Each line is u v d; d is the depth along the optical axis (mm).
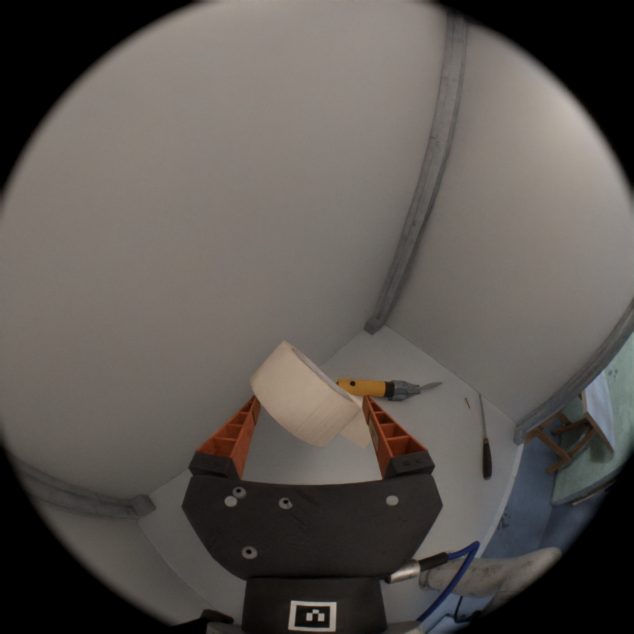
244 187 162
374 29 81
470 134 279
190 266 168
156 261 140
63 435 98
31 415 57
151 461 245
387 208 372
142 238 120
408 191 396
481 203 356
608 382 593
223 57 62
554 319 318
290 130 151
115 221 96
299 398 153
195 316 202
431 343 631
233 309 239
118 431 171
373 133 221
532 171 224
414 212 450
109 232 96
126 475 204
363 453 432
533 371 401
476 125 255
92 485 140
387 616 116
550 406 344
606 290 168
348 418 168
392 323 706
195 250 164
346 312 508
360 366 600
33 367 64
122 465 191
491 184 315
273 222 211
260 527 59
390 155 277
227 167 138
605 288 170
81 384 116
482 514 292
